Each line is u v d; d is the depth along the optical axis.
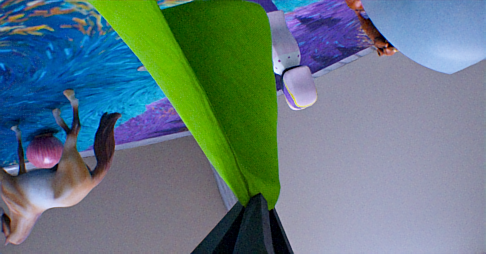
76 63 0.280
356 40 0.597
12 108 0.295
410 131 0.737
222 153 0.107
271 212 0.118
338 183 0.872
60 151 0.427
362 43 0.638
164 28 0.097
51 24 0.200
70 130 0.319
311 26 0.436
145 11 0.100
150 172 0.902
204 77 0.134
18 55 0.211
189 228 0.938
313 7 0.368
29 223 0.306
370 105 0.793
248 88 0.127
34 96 0.299
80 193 0.314
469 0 0.160
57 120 0.343
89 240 0.679
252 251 0.083
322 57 0.649
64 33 0.221
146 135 0.785
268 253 0.079
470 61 0.185
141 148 0.906
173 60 0.102
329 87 0.854
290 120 0.937
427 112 0.704
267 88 0.128
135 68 0.359
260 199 0.111
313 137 0.901
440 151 0.693
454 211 0.678
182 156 1.021
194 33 0.137
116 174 0.811
